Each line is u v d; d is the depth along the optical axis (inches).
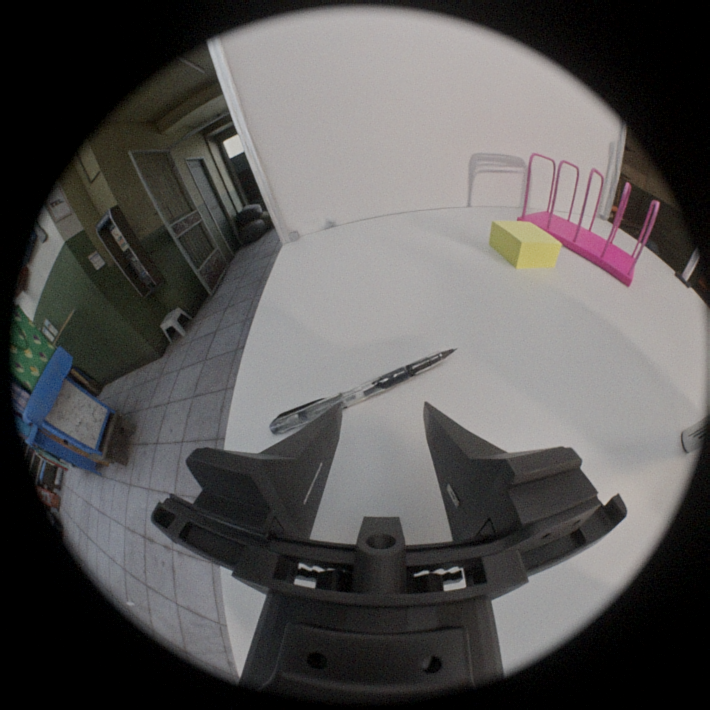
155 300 75.00
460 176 13.47
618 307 5.88
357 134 10.62
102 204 32.35
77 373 60.54
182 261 82.48
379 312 8.32
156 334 74.57
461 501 2.58
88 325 49.09
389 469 4.81
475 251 10.22
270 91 6.74
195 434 47.47
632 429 3.13
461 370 6.08
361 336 7.71
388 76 6.80
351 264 11.27
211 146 94.19
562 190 12.83
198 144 79.92
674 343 3.50
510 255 8.86
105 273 44.31
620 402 3.78
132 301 60.41
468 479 2.45
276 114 8.36
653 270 6.79
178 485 38.10
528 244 7.62
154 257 62.93
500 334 6.56
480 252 10.09
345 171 12.93
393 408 5.81
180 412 53.44
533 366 5.55
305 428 3.61
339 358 7.27
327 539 3.93
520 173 12.46
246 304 82.96
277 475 2.24
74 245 26.31
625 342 4.82
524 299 7.36
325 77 6.61
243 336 69.10
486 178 13.39
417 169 13.12
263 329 9.21
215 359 65.07
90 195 25.84
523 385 5.29
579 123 5.98
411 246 11.52
